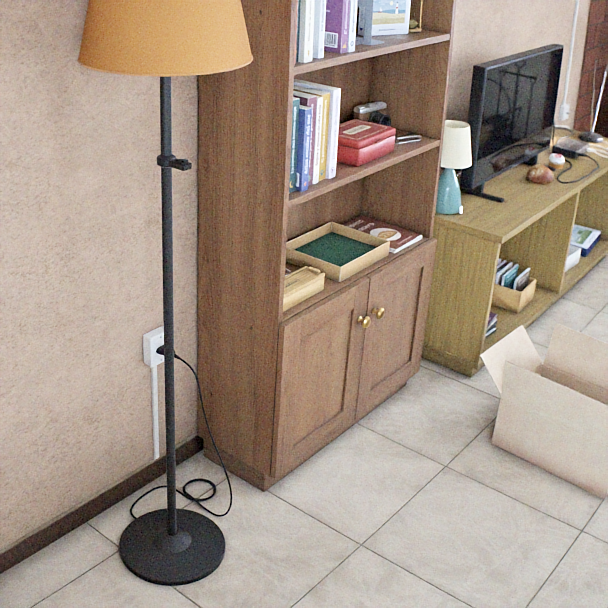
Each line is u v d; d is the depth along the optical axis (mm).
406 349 2691
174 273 2213
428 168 2527
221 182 2100
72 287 1964
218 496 2346
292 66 1846
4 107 1679
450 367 2940
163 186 1733
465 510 2267
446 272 2802
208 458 2496
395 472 2430
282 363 2144
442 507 2283
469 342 2817
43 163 1795
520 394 2403
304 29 1870
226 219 2128
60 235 1890
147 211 2071
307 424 2355
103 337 2090
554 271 3284
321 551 2140
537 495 2311
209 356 2340
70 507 2189
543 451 2399
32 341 1923
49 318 1940
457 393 2804
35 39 1682
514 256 3397
